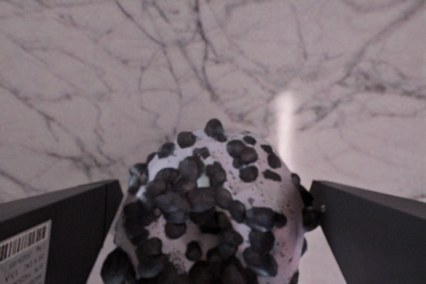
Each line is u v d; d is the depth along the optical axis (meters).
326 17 0.162
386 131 0.162
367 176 0.163
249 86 0.164
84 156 0.169
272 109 0.164
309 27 0.163
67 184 0.169
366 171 0.163
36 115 0.169
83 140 0.168
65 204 0.071
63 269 0.072
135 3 0.166
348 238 0.080
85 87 0.168
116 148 0.168
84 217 0.081
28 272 0.060
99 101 0.168
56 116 0.169
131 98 0.167
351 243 0.079
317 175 0.164
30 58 0.169
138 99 0.167
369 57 0.162
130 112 0.167
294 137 0.164
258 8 0.163
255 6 0.163
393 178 0.162
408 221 0.058
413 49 0.161
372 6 0.161
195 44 0.165
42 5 0.168
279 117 0.164
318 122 0.163
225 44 0.164
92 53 0.167
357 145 0.163
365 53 0.162
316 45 0.163
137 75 0.167
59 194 0.077
